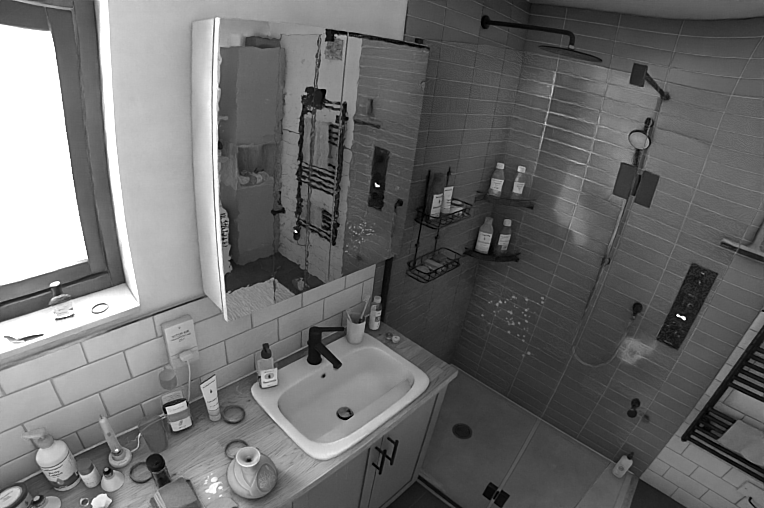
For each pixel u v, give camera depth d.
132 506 0.818
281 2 0.879
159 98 0.776
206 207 0.894
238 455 0.890
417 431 1.495
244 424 1.123
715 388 1.539
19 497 0.744
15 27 0.621
